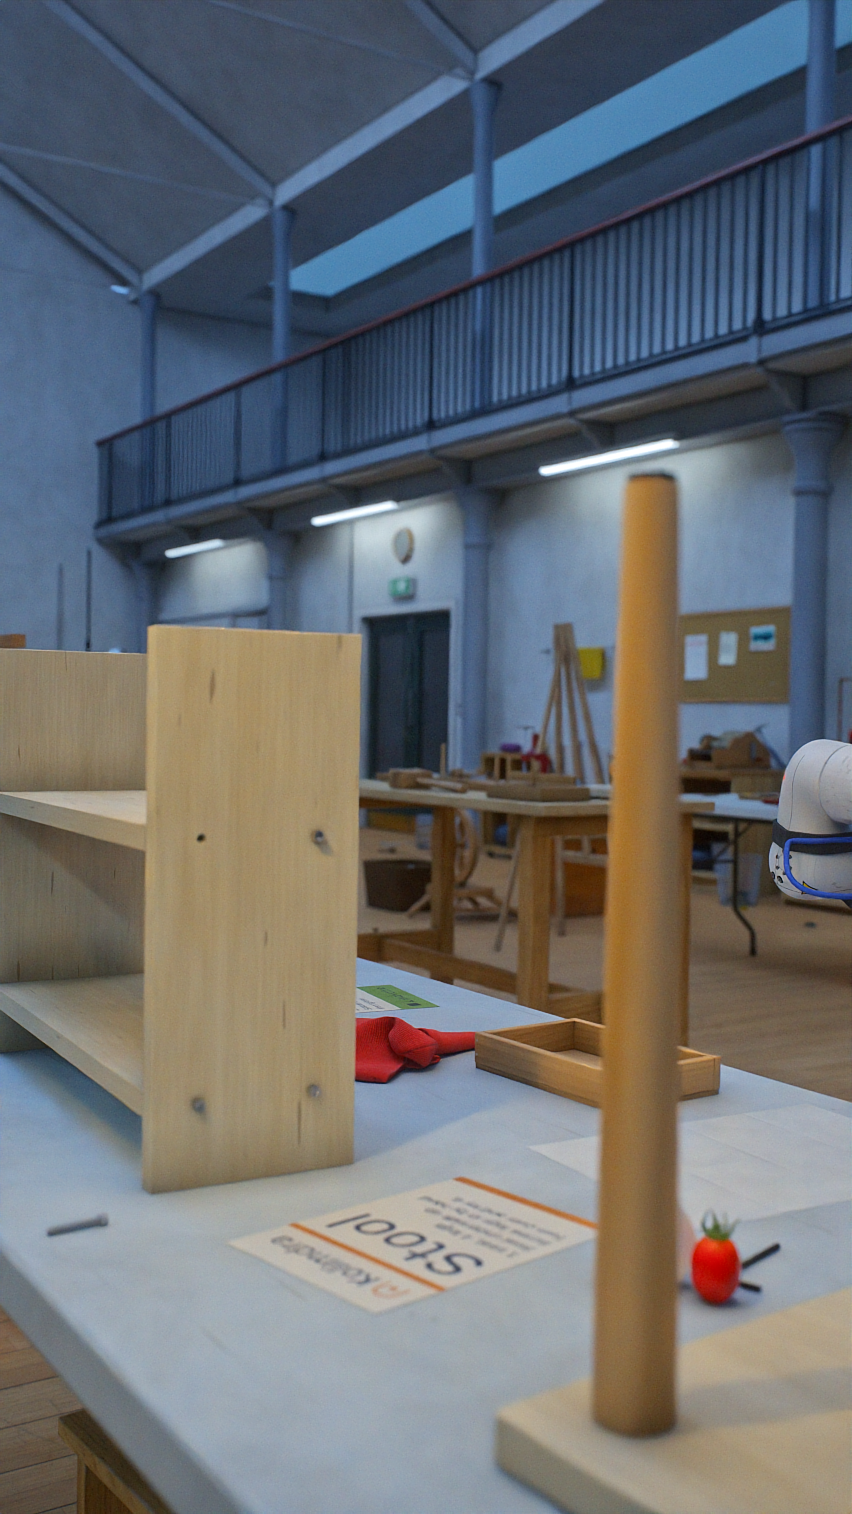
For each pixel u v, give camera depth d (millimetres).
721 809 6047
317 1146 1091
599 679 11089
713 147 13189
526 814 3816
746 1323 760
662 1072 634
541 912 3846
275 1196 1030
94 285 18178
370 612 13951
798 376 8883
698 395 9503
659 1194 634
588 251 15691
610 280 15382
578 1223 982
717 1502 584
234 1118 1058
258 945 1063
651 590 632
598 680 11099
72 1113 1234
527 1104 1286
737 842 6709
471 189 14913
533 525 11795
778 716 9545
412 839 12956
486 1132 1197
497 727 12213
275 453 14133
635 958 633
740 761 9322
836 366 8674
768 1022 5276
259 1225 971
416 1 11570
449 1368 762
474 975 4510
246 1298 849
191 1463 676
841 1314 772
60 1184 1048
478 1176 1082
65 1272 884
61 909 1475
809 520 8922
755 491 9722
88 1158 1110
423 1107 1271
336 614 14545
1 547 17648
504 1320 824
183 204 16096
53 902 1471
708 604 10096
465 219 15812
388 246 16760
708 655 10078
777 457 9556
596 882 8067
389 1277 882
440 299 11634
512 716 12034
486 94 11876
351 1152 1106
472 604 11989
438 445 11632
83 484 18173
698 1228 977
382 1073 1353
